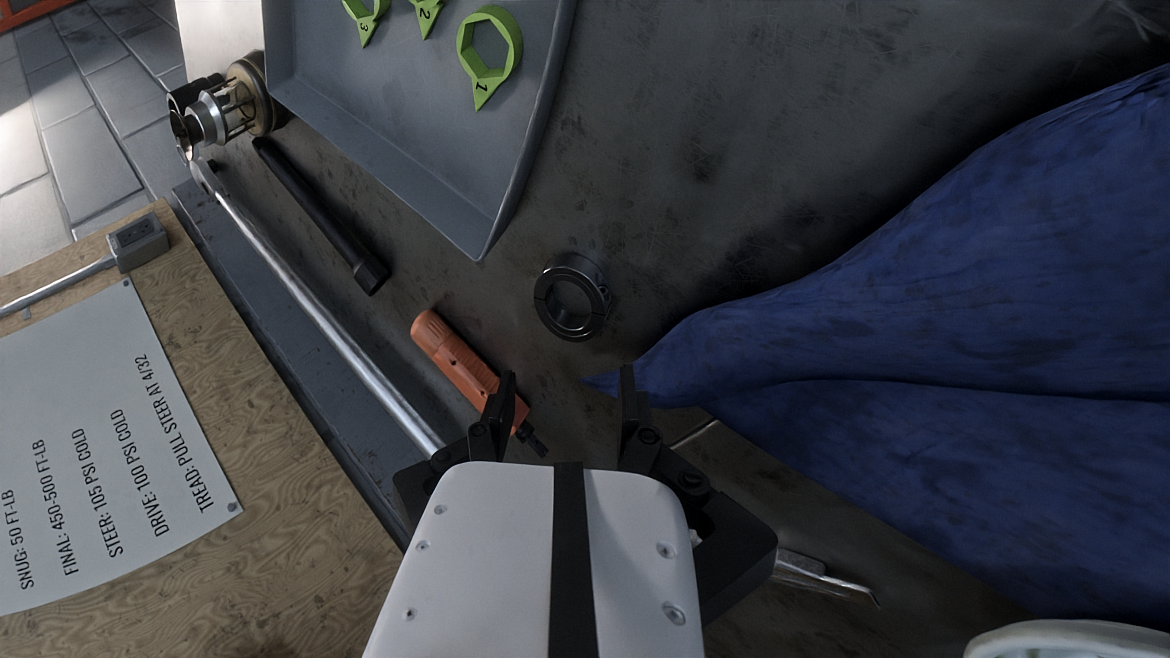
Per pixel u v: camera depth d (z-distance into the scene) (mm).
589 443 147
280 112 484
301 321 581
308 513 362
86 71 1492
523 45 190
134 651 261
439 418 332
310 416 483
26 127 1282
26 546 379
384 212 369
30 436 516
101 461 475
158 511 407
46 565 357
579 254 169
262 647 243
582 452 152
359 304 453
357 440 412
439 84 265
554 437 181
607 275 147
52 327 676
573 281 164
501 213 194
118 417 527
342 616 247
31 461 483
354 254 404
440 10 246
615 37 131
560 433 176
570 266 168
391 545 293
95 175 1031
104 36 1703
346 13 342
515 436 224
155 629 282
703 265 85
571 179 172
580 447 155
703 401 67
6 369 618
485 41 217
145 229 759
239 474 428
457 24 236
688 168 95
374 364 414
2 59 1768
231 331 608
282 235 616
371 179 377
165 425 505
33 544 382
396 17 288
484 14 199
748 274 62
